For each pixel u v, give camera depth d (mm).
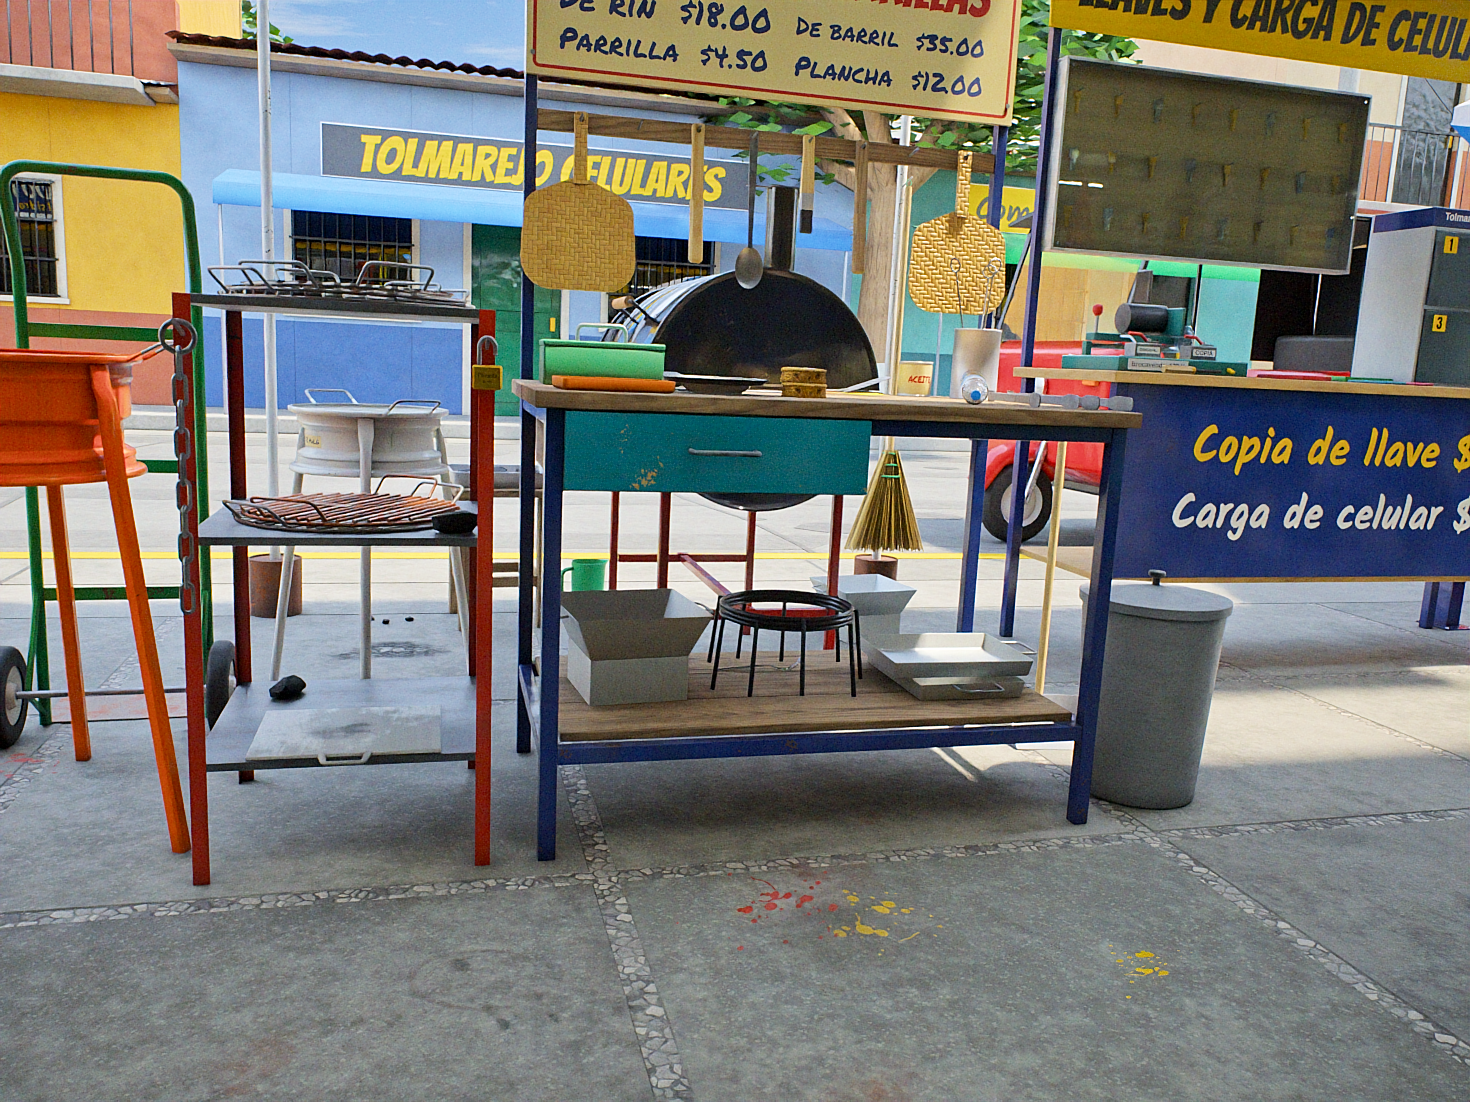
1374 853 2133
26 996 1474
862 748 2055
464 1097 1317
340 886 1812
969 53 2451
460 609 2728
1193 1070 1435
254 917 1702
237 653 2171
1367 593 4851
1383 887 1989
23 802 2074
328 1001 1495
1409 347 3656
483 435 1785
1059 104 3439
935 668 2252
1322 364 6506
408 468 2413
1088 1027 1518
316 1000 1496
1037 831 2161
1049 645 3649
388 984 1541
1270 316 6845
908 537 4008
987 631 3804
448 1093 1323
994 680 2381
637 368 2076
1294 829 2237
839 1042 1458
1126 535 3201
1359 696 3218
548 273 2285
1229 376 3178
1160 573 2319
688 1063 1400
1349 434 3336
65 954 1577
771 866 1963
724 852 2004
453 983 1551
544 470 1825
